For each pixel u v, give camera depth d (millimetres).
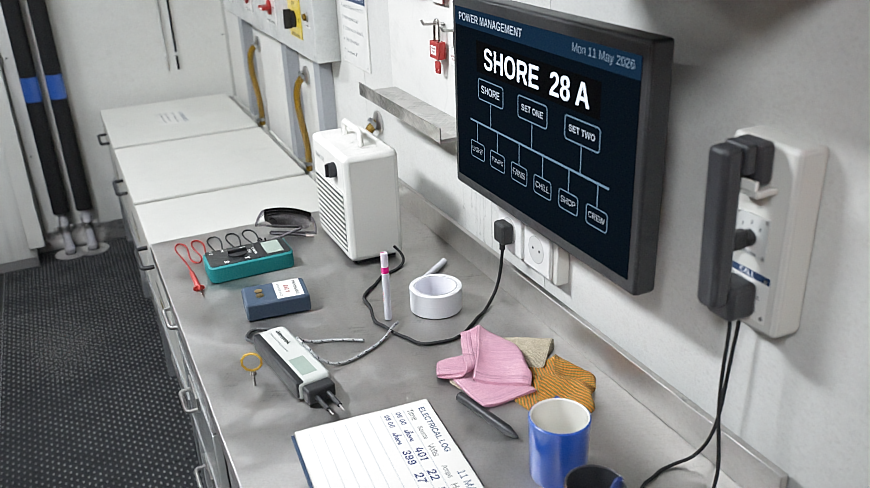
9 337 3121
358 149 1712
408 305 1605
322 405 1283
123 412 2653
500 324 1525
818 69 889
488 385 1337
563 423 1153
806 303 973
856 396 935
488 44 1312
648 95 984
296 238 1921
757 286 975
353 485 1121
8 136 3498
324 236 1925
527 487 1123
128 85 3724
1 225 3615
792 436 1040
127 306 3313
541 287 1520
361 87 1940
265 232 1960
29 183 3701
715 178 903
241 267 1729
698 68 1056
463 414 1278
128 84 3722
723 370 1030
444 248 1839
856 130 862
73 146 3611
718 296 957
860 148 862
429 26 1745
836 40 861
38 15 3366
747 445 1091
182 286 1717
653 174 1030
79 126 3700
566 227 1213
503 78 1291
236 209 2504
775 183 917
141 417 2624
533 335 1485
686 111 1093
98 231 3903
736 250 956
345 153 1691
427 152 1934
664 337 1241
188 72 3813
